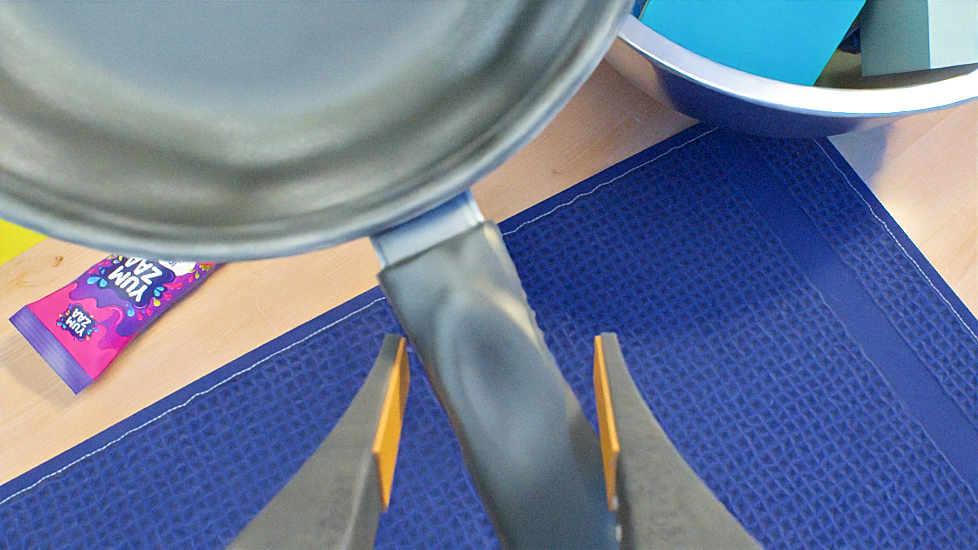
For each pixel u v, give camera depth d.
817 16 0.433
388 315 0.491
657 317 0.495
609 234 0.515
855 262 0.513
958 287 0.512
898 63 0.438
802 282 0.507
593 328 0.491
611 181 0.529
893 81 0.525
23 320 0.461
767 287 0.505
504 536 0.179
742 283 0.505
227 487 0.450
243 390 0.471
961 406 0.480
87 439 0.458
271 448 0.459
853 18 0.431
